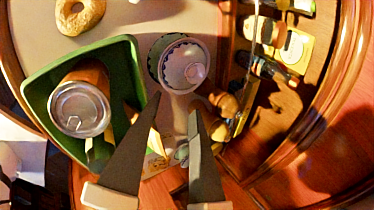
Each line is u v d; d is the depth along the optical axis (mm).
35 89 83
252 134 641
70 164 498
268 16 295
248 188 361
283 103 425
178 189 375
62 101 84
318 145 142
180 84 197
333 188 89
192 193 77
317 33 189
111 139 183
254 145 586
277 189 271
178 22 205
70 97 88
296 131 160
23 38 52
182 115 367
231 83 361
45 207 617
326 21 137
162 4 169
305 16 196
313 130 127
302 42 211
